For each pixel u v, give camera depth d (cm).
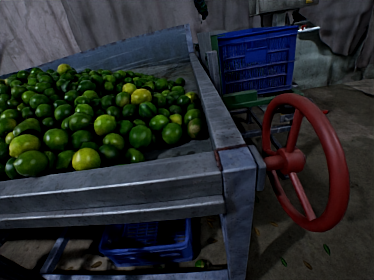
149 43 147.8
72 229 82.3
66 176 28.2
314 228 19.0
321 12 155.2
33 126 39.4
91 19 160.3
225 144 27.2
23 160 27.5
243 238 33.0
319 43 179.2
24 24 161.3
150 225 93.1
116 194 25.1
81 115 39.5
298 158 22.6
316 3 116.9
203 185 23.8
